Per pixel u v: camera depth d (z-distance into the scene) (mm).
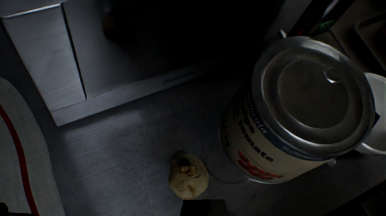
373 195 532
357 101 404
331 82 408
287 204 496
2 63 506
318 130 379
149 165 484
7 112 477
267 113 377
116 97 465
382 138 550
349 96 405
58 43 310
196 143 509
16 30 272
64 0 267
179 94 536
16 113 479
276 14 461
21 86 497
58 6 270
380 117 566
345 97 403
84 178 462
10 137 465
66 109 431
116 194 461
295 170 428
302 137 372
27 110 483
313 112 387
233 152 481
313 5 487
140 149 491
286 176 460
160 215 460
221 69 568
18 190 440
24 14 262
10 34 273
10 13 254
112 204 455
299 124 378
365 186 529
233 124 454
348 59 423
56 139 476
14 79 499
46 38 296
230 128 467
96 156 476
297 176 516
